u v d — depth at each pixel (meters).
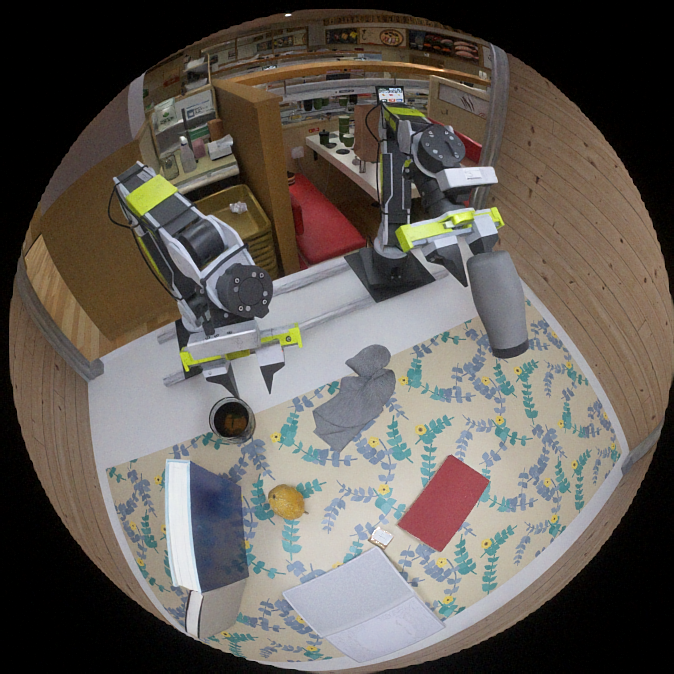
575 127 0.395
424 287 0.859
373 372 0.694
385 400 0.679
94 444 0.601
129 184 0.389
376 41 3.690
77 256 1.258
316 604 0.420
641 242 0.378
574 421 0.622
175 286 0.563
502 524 0.512
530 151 0.613
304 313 0.815
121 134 0.930
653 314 0.406
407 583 0.442
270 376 0.478
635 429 0.517
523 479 0.562
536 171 0.635
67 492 0.365
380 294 0.811
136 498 0.539
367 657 0.322
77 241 1.193
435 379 0.705
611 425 0.597
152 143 1.490
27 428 0.286
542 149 0.568
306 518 0.546
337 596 0.431
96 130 0.755
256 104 0.830
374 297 0.806
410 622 0.384
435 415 0.658
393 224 0.718
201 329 0.661
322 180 2.348
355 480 0.588
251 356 0.748
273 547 0.510
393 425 0.650
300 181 2.069
